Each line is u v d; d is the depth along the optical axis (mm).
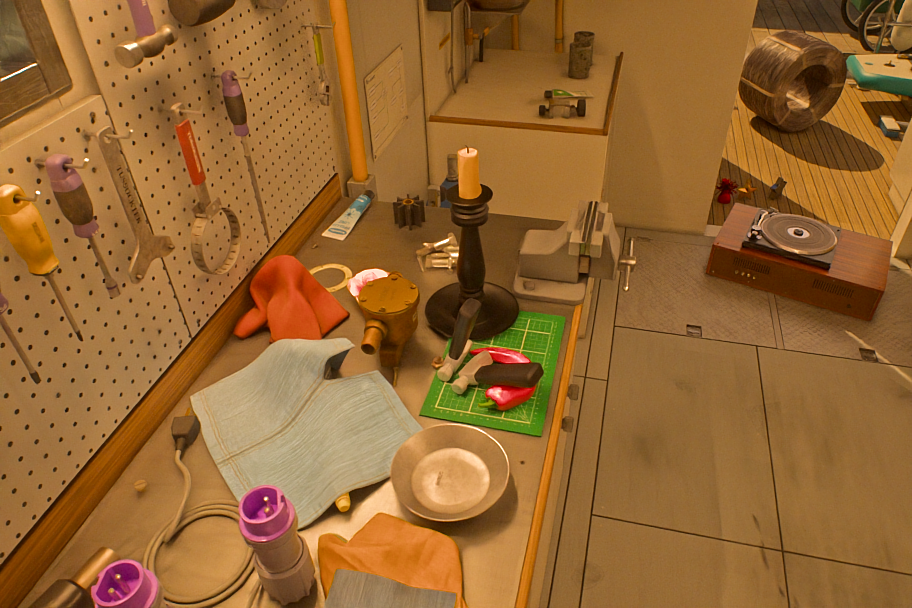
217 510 834
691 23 2440
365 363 1052
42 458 750
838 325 2452
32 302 709
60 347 756
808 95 3796
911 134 3000
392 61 1701
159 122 867
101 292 808
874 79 3829
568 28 2564
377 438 918
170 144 895
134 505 850
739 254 2605
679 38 2483
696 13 2415
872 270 2465
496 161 2078
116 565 607
